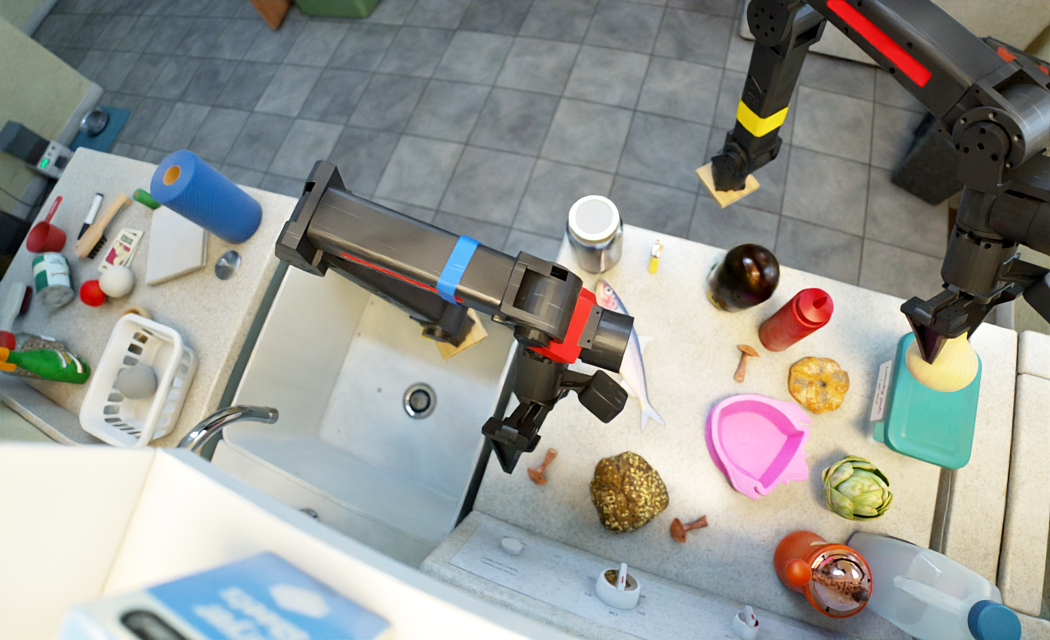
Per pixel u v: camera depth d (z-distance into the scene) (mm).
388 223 419
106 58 2825
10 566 132
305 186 427
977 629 381
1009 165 323
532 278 441
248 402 934
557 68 2100
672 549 667
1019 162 314
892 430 580
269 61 2465
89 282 933
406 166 2063
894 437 577
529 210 1900
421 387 1171
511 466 547
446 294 429
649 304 784
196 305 934
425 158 2059
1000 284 389
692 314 768
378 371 1202
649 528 682
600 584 576
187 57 2634
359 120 2197
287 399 1045
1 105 2223
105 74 2765
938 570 464
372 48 2343
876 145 1753
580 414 750
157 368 901
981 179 343
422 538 770
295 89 2350
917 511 622
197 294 942
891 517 627
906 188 1664
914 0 354
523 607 526
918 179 1585
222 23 2675
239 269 941
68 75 2492
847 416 680
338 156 2150
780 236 1709
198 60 2601
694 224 1776
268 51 2495
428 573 552
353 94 2259
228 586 127
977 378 578
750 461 681
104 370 829
